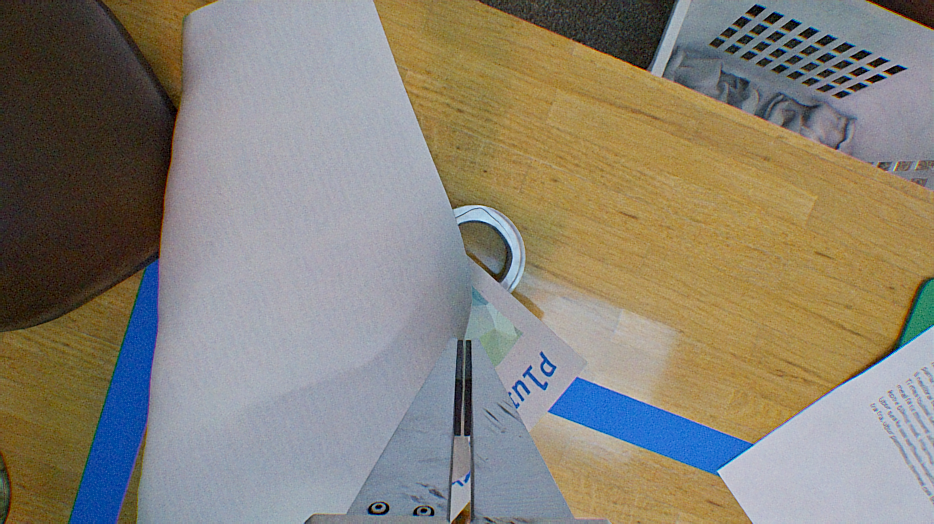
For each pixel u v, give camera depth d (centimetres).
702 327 24.5
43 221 16.4
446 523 8.8
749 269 24.3
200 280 20.4
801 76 104.3
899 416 24.9
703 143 23.7
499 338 21.1
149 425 20.7
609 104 23.4
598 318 24.3
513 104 23.3
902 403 24.8
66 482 24.3
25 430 24.0
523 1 107.1
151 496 20.3
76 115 17.8
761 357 24.8
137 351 23.8
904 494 25.3
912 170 96.8
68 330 23.6
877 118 104.6
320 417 21.4
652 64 83.4
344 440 21.4
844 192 24.1
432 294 21.6
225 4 20.7
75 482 24.3
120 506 24.5
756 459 25.2
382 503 9.7
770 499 25.4
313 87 21.6
